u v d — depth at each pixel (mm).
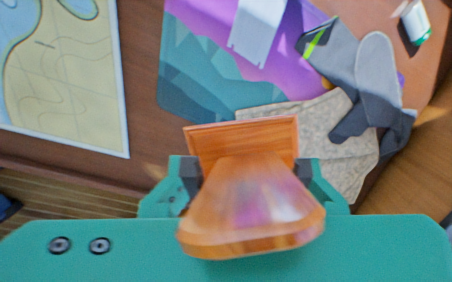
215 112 393
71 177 405
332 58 366
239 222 76
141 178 446
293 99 399
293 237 72
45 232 93
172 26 316
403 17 340
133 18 306
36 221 96
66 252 91
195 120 396
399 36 366
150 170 439
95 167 420
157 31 317
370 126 423
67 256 91
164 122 391
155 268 93
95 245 93
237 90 377
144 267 93
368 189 554
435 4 348
